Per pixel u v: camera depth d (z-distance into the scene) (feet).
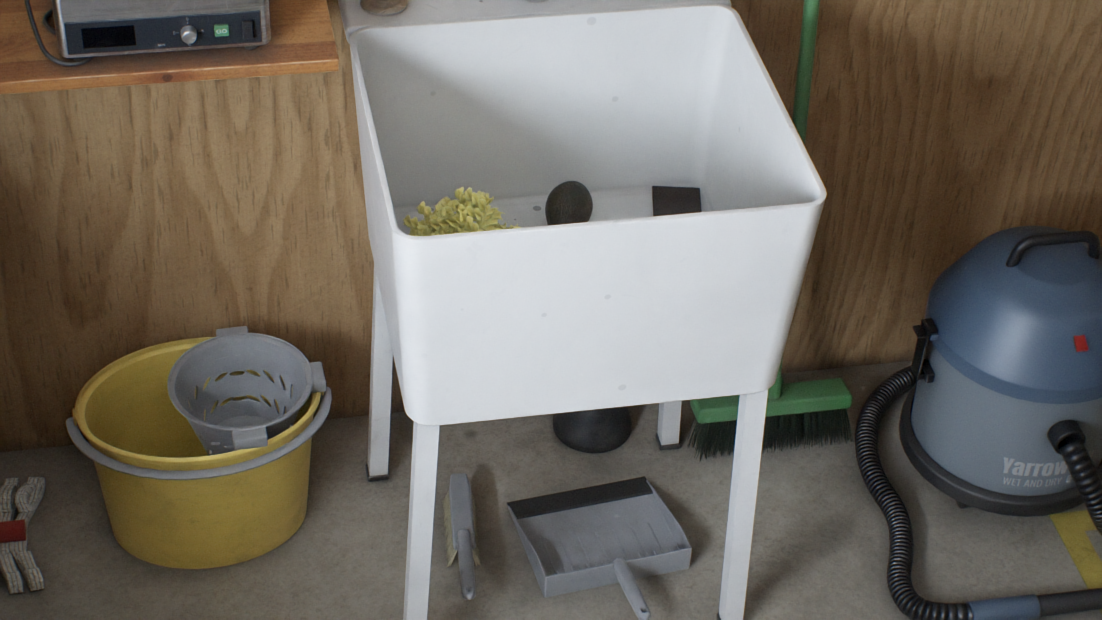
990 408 10.341
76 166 9.847
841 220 11.043
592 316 8.504
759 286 8.570
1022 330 10.086
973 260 10.387
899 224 11.146
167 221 10.169
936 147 10.831
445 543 10.595
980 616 10.227
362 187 10.265
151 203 10.077
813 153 10.693
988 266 10.291
